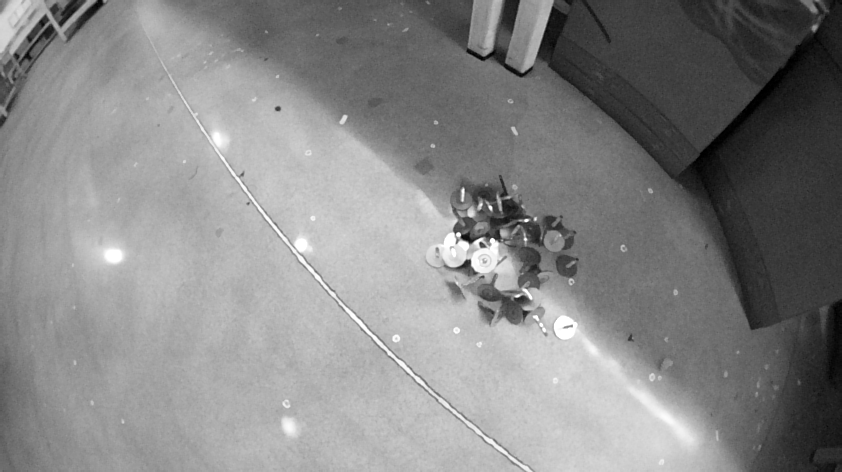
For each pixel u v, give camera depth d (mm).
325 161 555
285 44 704
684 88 414
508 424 396
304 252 490
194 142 581
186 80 674
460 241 497
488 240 497
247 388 404
